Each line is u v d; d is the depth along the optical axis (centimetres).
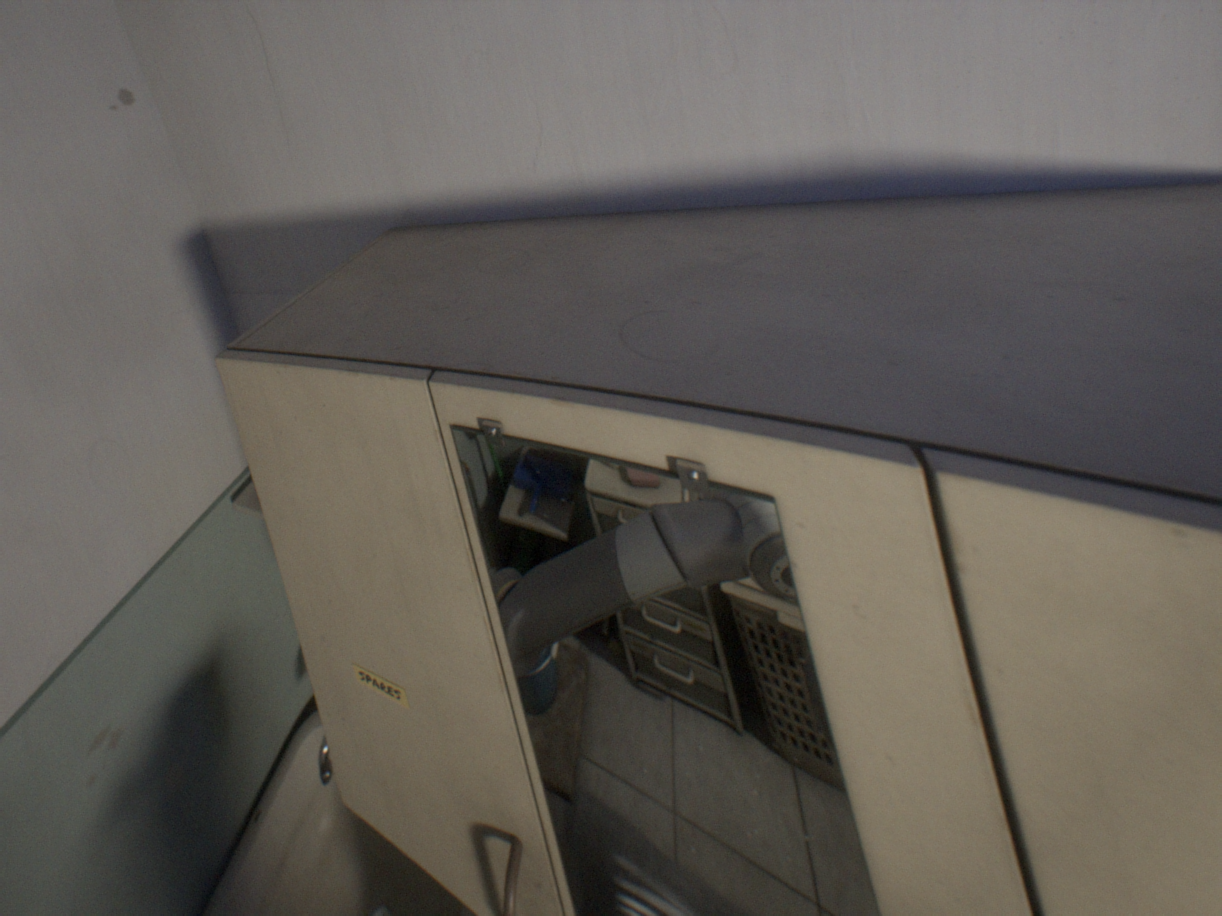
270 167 99.3
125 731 96.7
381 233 89.7
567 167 68.9
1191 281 34.7
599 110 64.7
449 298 54.1
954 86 49.4
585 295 47.5
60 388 91.3
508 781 48.8
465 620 46.3
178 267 110.7
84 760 91.8
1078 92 46.5
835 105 53.5
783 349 34.8
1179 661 23.9
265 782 118.5
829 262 44.0
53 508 89.5
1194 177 45.4
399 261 69.6
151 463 102.5
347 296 62.1
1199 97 44.2
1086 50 45.7
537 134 69.7
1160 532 22.8
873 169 53.6
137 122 107.4
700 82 58.4
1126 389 28.1
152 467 102.6
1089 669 25.4
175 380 107.7
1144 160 46.1
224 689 111.9
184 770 104.6
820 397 30.5
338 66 83.7
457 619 46.8
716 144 59.4
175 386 107.6
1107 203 44.7
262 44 90.7
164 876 101.3
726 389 32.4
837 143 54.3
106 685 94.5
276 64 90.5
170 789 102.5
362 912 109.5
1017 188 49.6
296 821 116.5
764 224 53.6
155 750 100.6
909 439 27.3
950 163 51.0
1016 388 29.0
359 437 47.2
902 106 51.3
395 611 51.3
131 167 105.1
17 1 93.6
